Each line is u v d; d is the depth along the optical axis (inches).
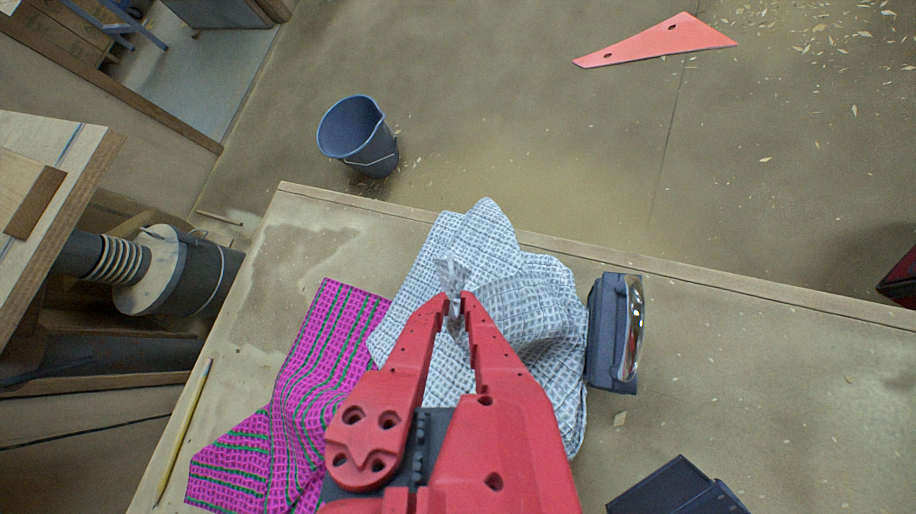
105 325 57.74
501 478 2.93
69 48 102.67
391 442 3.09
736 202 40.05
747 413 8.78
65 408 32.95
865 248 34.89
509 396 3.92
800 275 36.02
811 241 36.56
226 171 75.40
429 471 3.18
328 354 13.32
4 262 14.63
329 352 13.33
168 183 70.30
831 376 8.46
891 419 7.89
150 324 66.11
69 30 101.84
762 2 46.13
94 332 49.22
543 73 54.72
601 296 7.48
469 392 9.76
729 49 45.74
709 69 45.84
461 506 2.70
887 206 35.29
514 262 11.26
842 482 7.87
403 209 14.40
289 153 70.01
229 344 15.41
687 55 47.47
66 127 16.69
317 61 76.20
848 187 36.88
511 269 11.21
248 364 14.70
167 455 14.72
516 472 3.06
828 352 8.61
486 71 58.84
